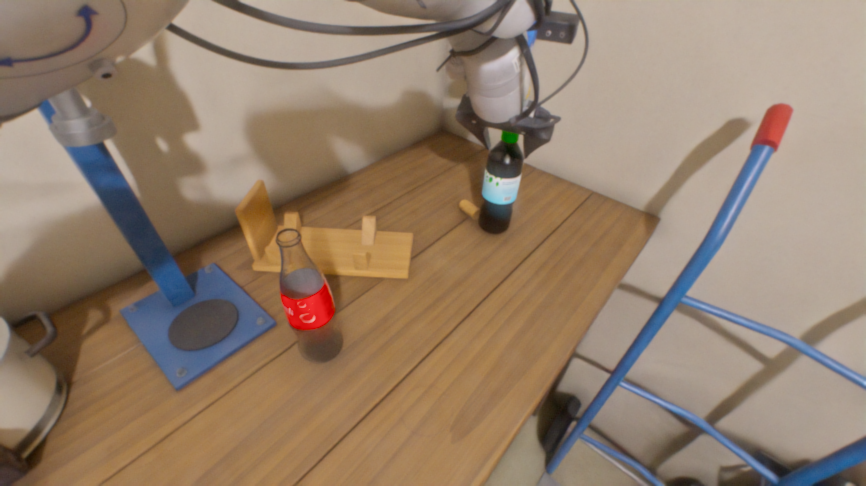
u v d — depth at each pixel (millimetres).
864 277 637
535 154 927
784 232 678
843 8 510
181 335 517
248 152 674
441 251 691
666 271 859
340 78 749
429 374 506
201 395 469
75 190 512
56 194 499
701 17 606
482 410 473
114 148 524
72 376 479
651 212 814
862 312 663
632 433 1204
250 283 609
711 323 852
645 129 741
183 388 474
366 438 441
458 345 542
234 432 439
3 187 458
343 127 811
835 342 712
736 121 644
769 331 585
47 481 393
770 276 728
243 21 572
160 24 98
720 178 700
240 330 532
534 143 550
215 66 571
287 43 638
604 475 1219
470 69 385
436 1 218
